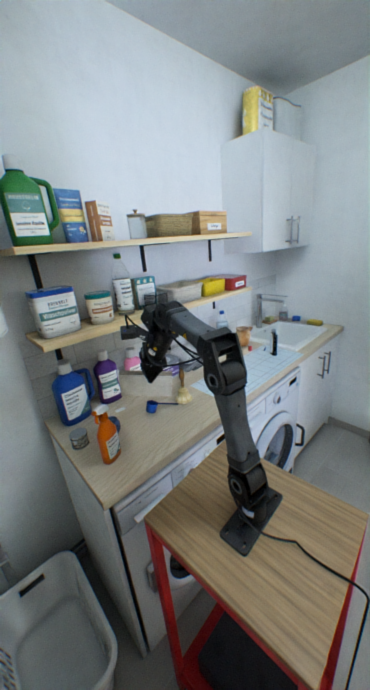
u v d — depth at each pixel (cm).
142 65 117.7
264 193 147.7
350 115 162.5
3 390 105.6
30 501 121.8
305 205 181.7
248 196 154.0
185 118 138.0
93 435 105.4
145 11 109.2
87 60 103.0
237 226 165.1
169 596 80.4
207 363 58.2
